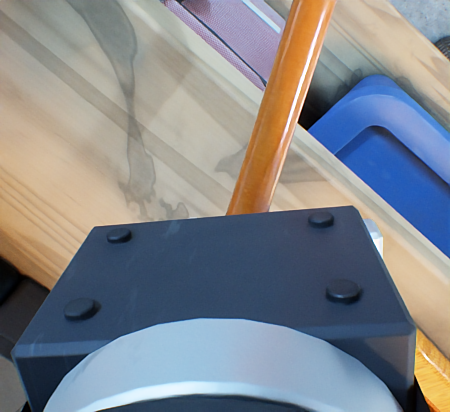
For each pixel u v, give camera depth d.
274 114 0.158
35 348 0.085
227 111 0.213
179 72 0.209
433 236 0.532
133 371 0.070
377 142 0.488
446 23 0.964
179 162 0.235
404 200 0.517
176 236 0.118
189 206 0.249
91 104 0.229
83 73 0.221
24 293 0.303
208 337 0.074
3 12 0.214
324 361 0.074
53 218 0.279
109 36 0.208
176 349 0.072
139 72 0.214
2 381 0.289
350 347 0.081
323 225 0.113
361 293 0.088
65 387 0.079
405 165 0.494
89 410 0.068
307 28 0.150
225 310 0.088
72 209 0.271
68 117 0.237
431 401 0.259
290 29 0.152
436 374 0.246
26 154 0.257
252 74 0.445
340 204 0.225
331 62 0.648
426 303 0.245
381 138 0.485
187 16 0.434
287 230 0.115
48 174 0.261
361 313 0.083
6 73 0.232
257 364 0.069
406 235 0.234
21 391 0.290
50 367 0.085
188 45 0.207
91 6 0.202
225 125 0.218
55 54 0.219
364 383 0.075
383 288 0.089
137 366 0.071
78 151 0.247
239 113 0.213
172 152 0.233
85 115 0.234
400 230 0.233
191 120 0.221
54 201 0.272
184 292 0.095
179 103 0.217
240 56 0.478
